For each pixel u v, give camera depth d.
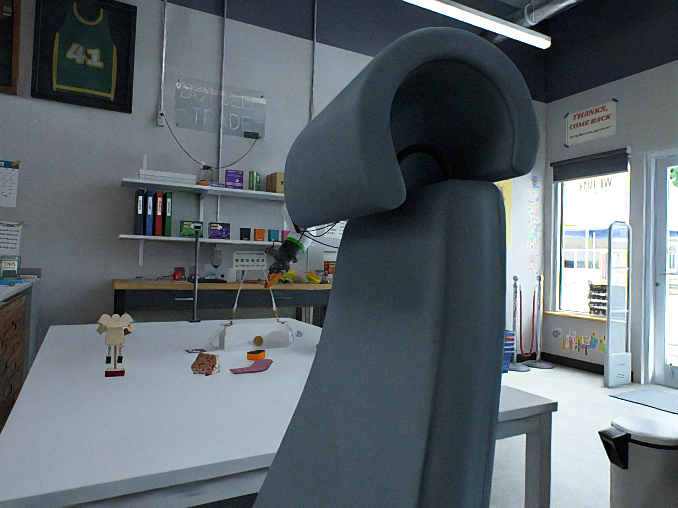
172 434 0.957
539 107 5.400
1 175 3.042
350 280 0.457
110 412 1.080
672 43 4.273
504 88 0.339
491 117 0.361
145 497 0.787
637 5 4.568
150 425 1.005
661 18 4.366
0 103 3.044
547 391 4.033
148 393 1.238
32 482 0.740
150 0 3.471
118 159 3.363
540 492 1.257
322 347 0.500
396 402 0.328
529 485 1.283
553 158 5.346
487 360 0.319
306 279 3.634
